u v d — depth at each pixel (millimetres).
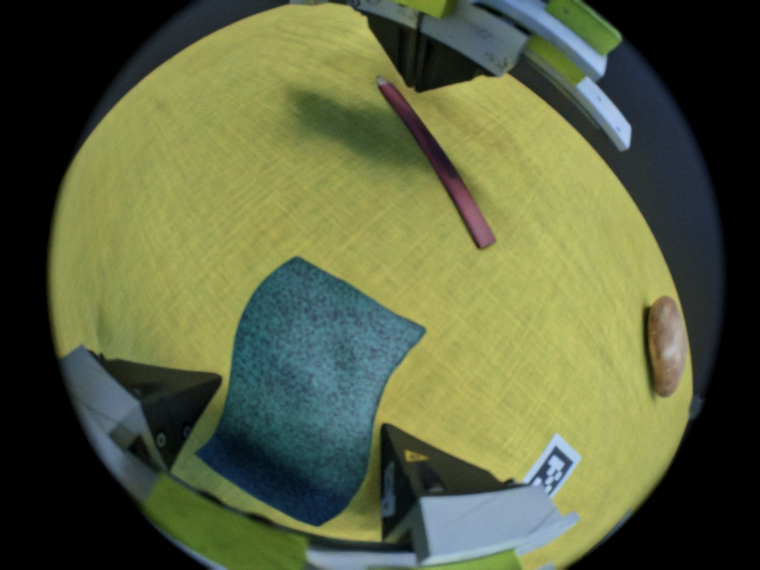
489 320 141
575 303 157
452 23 65
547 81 212
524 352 140
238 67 173
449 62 93
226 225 130
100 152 119
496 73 79
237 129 150
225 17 190
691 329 193
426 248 146
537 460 121
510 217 165
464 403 126
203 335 112
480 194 165
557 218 176
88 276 95
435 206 155
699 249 139
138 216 119
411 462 73
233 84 164
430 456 80
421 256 145
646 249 208
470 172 169
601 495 113
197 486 83
